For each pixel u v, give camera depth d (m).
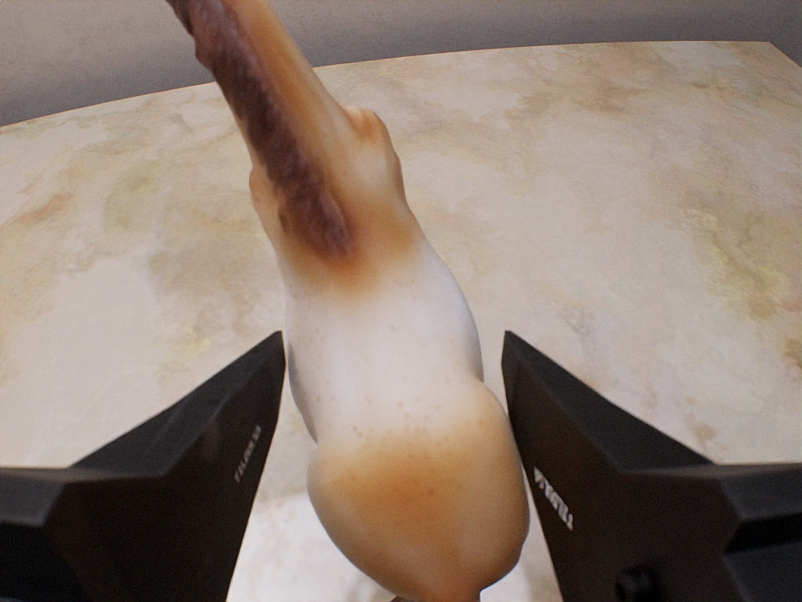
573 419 0.086
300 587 0.230
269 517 0.250
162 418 0.084
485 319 0.326
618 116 0.469
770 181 0.422
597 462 0.079
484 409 0.110
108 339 0.310
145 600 0.064
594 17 0.587
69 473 0.059
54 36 0.446
